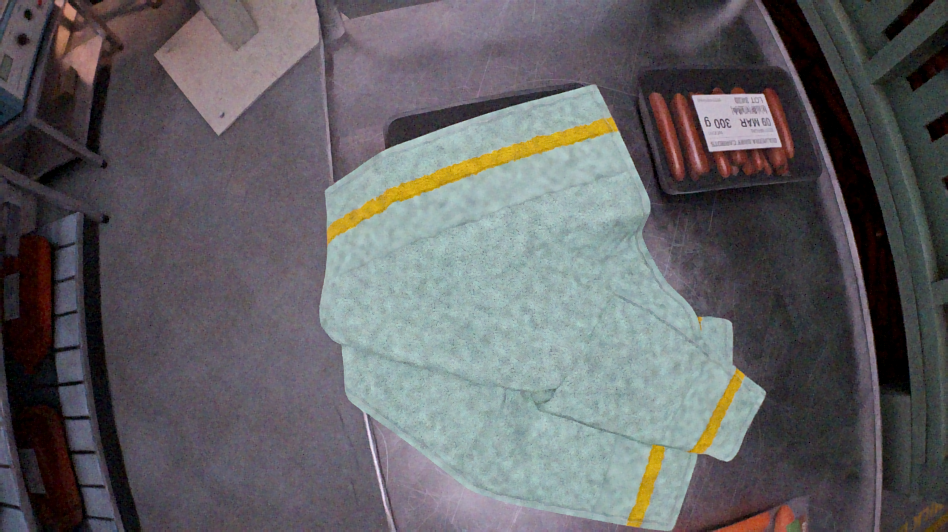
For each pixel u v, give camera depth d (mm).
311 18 1431
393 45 517
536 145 435
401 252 423
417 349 435
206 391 1254
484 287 434
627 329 432
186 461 1218
